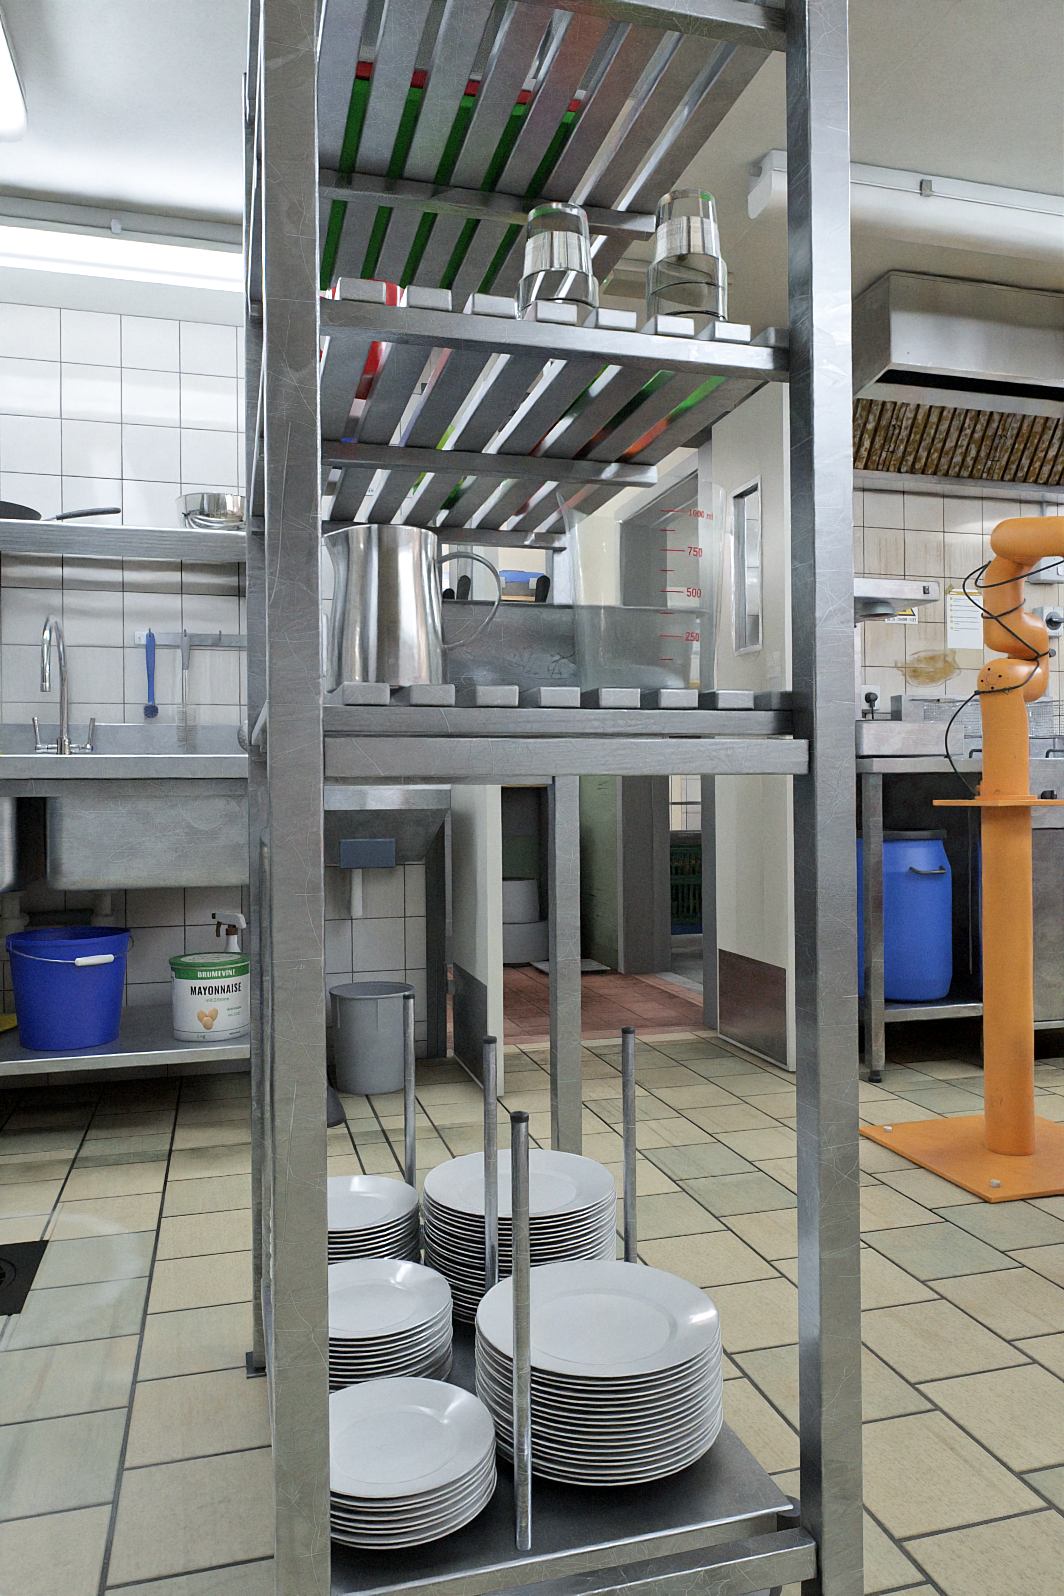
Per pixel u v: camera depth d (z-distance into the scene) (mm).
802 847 945
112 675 3123
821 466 926
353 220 1312
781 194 2364
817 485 925
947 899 3160
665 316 932
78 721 3099
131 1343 1620
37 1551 1174
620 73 1049
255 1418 1422
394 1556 942
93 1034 2578
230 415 3214
